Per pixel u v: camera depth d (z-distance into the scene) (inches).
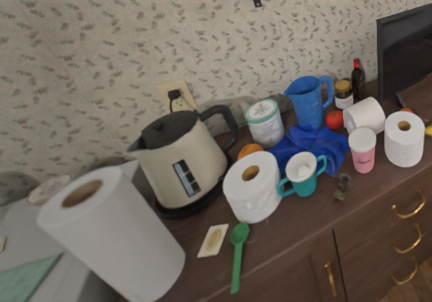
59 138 24.05
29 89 21.68
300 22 31.87
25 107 21.99
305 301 25.09
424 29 34.05
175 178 20.95
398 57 32.58
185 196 21.78
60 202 13.42
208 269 18.71
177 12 24.91
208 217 22.13
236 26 28.19
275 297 22.15
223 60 28.91
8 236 19.93
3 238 19.67
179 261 18.55
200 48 27.21
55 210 13.03
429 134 29.10
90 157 25.95
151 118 27.44
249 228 21.20
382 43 29.73
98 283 18.15
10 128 22.03
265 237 20.54
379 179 24.93
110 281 15.17
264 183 21.01
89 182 14.53
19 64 20.80
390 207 26.38
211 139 24.12
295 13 31.08
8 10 19.38
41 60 21.36
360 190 23.95
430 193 30.12
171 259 17.78
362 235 25.66
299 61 33.97
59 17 20.91
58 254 18.53
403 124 27.48
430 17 33.96
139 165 25.99
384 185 24.33
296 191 23.32
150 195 26.58
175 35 25.57
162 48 25.44
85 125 24.68
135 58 24.63
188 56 26.92
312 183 23.28
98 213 13.39
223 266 18.85
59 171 25.07
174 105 27.84
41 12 20.29
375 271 30.87
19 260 18.41
